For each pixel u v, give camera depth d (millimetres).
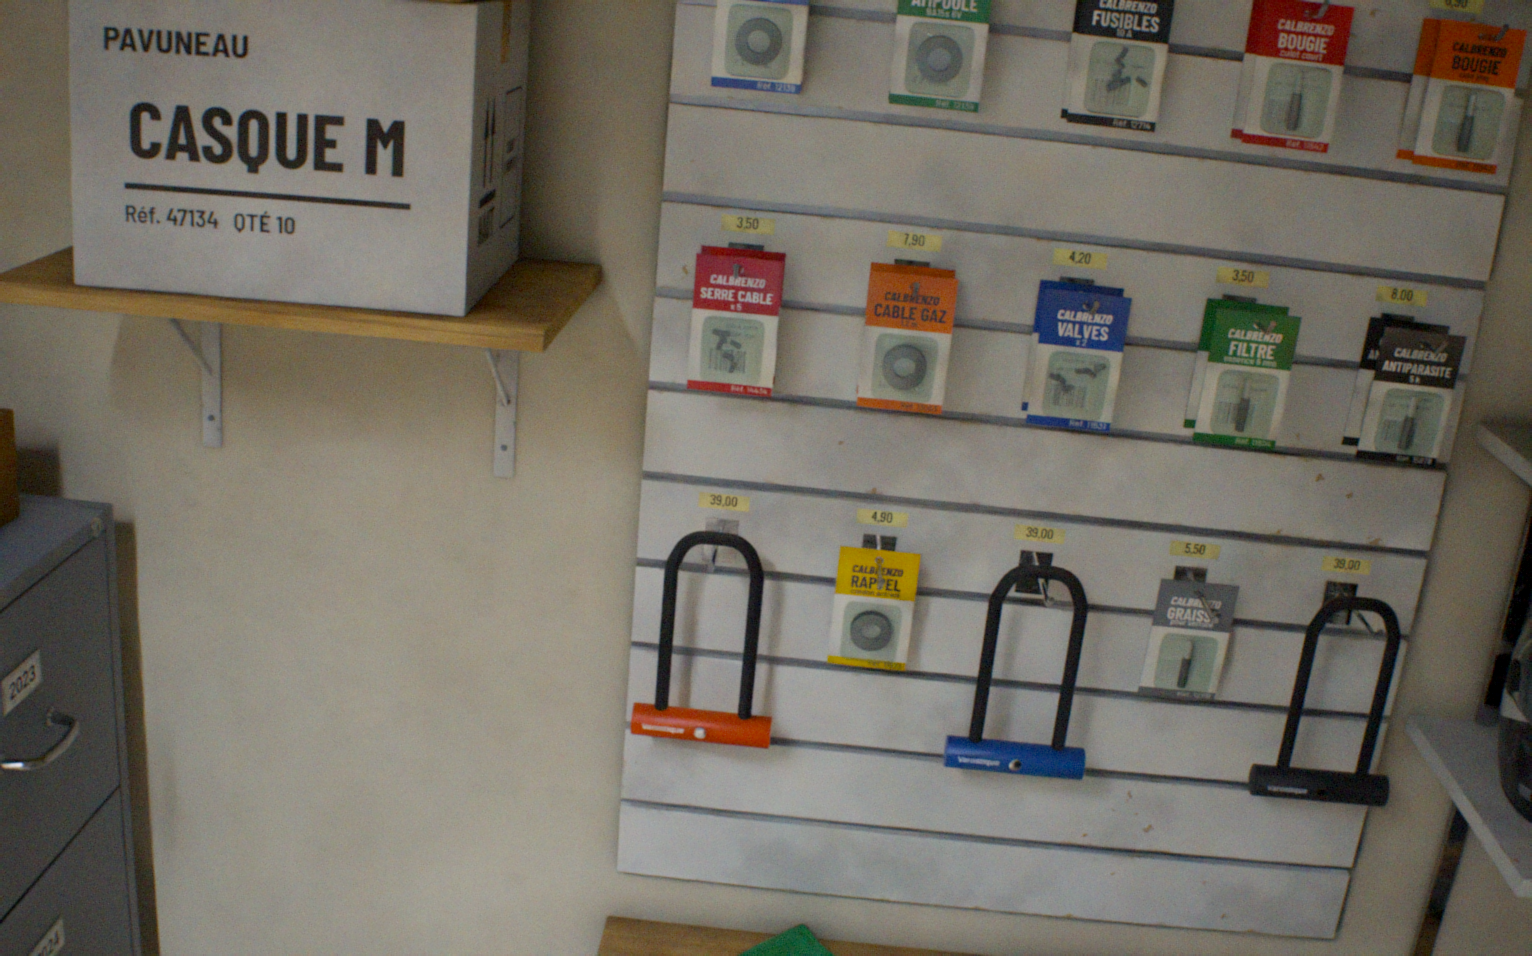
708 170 1650
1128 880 1881
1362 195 1618
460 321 1411
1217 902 1884
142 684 1898
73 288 1416
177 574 1850
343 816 1938
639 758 1866
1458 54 1484
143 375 1775
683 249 1677
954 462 1733
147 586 1857
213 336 1752
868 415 1722
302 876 1969
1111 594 1769
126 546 1842
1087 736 1825
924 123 1634
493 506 1800
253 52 1356
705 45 1611
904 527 1756
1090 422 1627
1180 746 1822
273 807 1940
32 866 1626
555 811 1917
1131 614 1782
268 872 1970
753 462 1746
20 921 1606
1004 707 1819
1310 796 1738
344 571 1835
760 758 1856
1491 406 1698
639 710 1758
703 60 1616
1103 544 1752
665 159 1649
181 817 1953
